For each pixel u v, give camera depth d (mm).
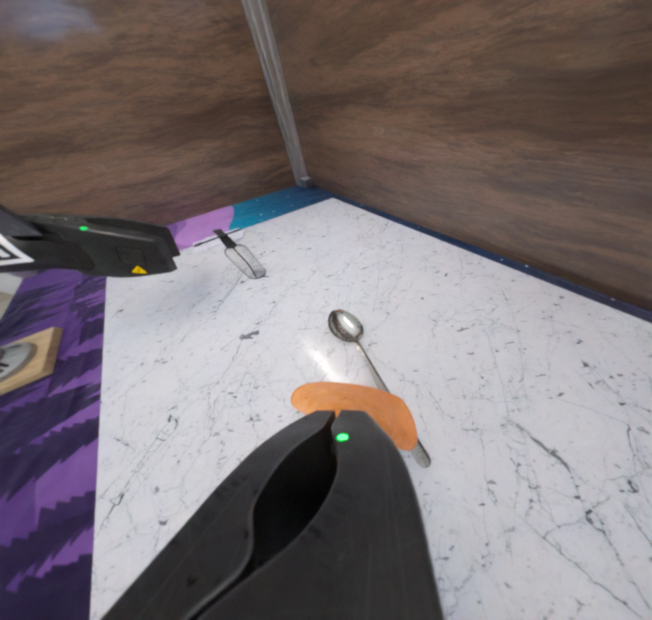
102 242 206
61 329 376
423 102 308
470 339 274
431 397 232
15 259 189
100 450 235
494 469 187
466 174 330
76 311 411
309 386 203
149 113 448
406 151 381
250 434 228
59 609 162
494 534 162
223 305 372
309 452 81
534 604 140
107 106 414
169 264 251
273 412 241
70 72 366
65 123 405
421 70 284
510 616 138
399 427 164
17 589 172
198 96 464
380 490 53
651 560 146
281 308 351
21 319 414
